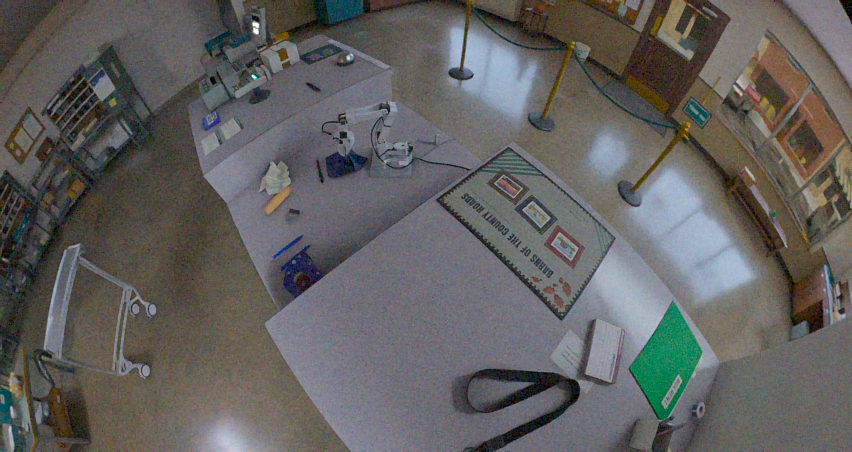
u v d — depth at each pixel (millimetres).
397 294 612
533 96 2785
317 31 3788
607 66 3317
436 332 575
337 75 1029
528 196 734
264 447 1263
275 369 1499
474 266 643
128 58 1894
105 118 1910
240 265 1807
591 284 622
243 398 1393
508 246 664
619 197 2147
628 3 2214
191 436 1209
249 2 2822
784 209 1552
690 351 517
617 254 661
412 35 3523
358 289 615
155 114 2958
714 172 2536
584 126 2591
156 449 1087
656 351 529
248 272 1784
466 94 2721
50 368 1021
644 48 2557
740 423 262
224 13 2291
